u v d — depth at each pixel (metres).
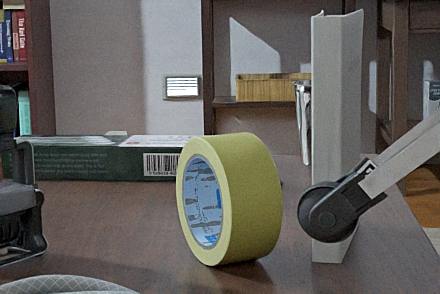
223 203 0.798
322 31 0.807
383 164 0.623
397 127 3.450
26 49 3.829
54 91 4.088
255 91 3.798
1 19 3.819
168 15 4.005
